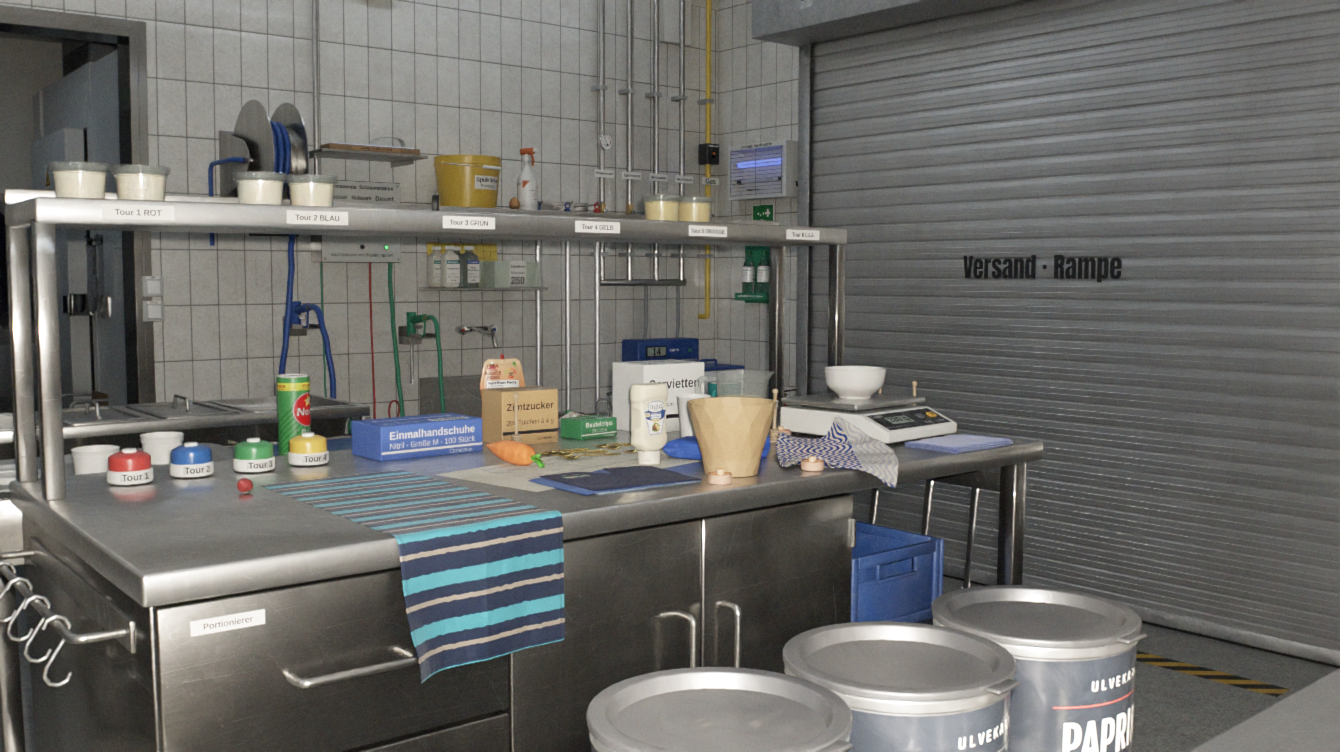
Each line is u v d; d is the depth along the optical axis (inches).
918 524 197.40
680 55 222.97
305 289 181.96
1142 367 164.93
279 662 56.97
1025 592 23.32
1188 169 158.17
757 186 219.87
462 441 89.81
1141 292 164.40
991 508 186.12
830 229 110.50
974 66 184.19
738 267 231.14
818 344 213.19
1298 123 146.45
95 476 78.31
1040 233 176.49
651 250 224.86
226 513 66.26
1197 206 157.41
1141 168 163.38
